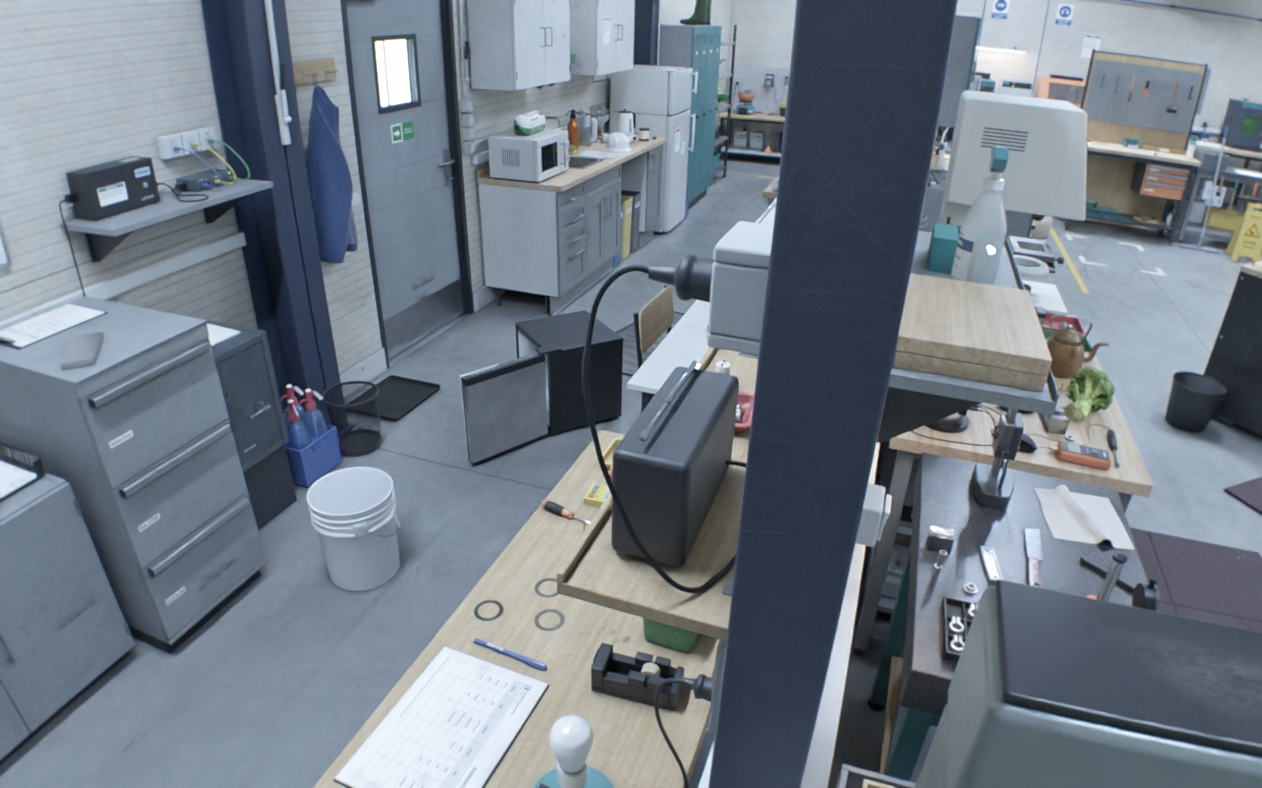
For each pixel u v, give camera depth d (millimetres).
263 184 2892
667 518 675
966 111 2871
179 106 2772
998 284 1449
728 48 10503
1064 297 5852
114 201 2468
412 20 4077
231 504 2534
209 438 2368
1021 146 2853
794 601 540
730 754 636
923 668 1330
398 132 4167
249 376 2819
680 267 552
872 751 2186
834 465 481
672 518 673
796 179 412
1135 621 728
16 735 1966
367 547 2655
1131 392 4368
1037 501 1799
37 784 1929
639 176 6405
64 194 2404
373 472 2809
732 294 521
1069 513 1752
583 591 682
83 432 1996
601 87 6585
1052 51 9138
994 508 1766
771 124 10778
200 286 3046
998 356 1034
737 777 647
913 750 1469
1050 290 3310
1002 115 2830
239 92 2994
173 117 2757
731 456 849
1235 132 8236
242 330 2854
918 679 1331
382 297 4314
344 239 3606
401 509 3191
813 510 501
